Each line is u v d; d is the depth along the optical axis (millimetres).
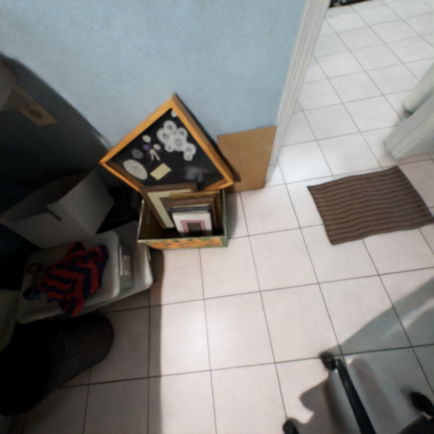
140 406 787
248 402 752
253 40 472
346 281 880
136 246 904
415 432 390
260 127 750
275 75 563
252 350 818
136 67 494
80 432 776
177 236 1062
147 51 464
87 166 830
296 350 800
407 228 930
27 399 588
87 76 498
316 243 963
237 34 456
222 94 597
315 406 724
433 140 1002
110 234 730
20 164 764
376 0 1773
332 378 751
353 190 1047
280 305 873
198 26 433
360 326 806
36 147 695
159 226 1035
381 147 1141
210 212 846
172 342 865
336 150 1170
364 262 902
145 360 850
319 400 730
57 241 700
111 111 601
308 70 1495
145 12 399
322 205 1031
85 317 953
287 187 1109
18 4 365
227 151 822
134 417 775
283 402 741
